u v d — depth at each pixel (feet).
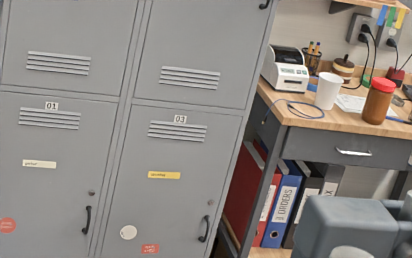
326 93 8.679
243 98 8.418
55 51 7.962
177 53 8.100
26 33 7.842
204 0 7.854
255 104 9.330
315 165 9.761
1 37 7.836
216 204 9.026
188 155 8.683
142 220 9.027
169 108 8.395
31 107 8.228
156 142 8.567
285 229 9.773
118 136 8.494
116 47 8.005
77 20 7.830
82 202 8.834
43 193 8.730
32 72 8.045
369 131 8.581
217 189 8.931
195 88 8.308
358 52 9.922
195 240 9.236
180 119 8.462
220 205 9.038
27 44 7.898
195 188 8.895
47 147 8.467
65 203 8.818
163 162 8.694
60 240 9.046
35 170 8.584
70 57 8.000
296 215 9.570
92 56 8.027
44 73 8.063
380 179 10.900
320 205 4.005
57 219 8.907
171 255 9.303
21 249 9.052
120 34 7.943
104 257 9.219
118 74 8.148
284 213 9.537
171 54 8.099
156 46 8.042
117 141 8.521
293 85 9.019
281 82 8.973
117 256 9.231
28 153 8.478
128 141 8.528
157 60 8.116
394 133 8.627
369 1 8.874
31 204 8.781
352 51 9.907
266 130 8.936
